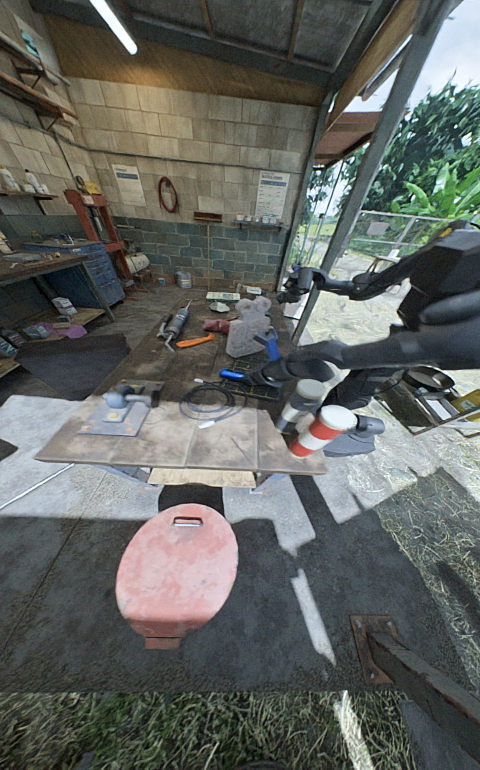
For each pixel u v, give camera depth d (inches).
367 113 94.49
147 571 22.49
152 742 22.72
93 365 51.93
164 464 17.97
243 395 25.48
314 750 23.07
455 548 39.06
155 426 21.00
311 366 17.98
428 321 11.34
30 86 75.76
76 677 25.35
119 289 112.38
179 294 142.10
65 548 34.59
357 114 96.08
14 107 71.78
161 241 138.08
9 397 59.08
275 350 20.67
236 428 21.62
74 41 81.10
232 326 26.86
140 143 101.72
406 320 24.03
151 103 91.73
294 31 67.79
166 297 135.28
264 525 39.41
